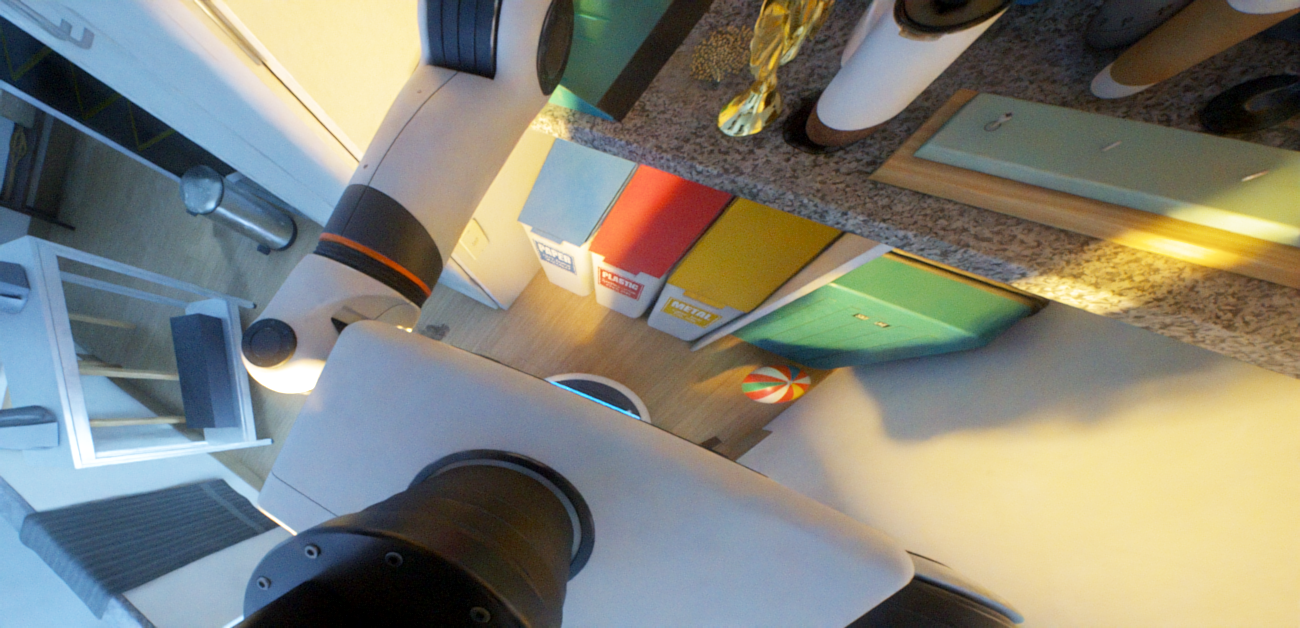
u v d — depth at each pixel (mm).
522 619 55
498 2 174
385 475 155
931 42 242
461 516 80
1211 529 294
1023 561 372
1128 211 278
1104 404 428
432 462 143
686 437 1204
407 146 197
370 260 214
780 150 356
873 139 333
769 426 1099
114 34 497
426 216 215
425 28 194
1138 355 442
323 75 404
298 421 171
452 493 95
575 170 743
